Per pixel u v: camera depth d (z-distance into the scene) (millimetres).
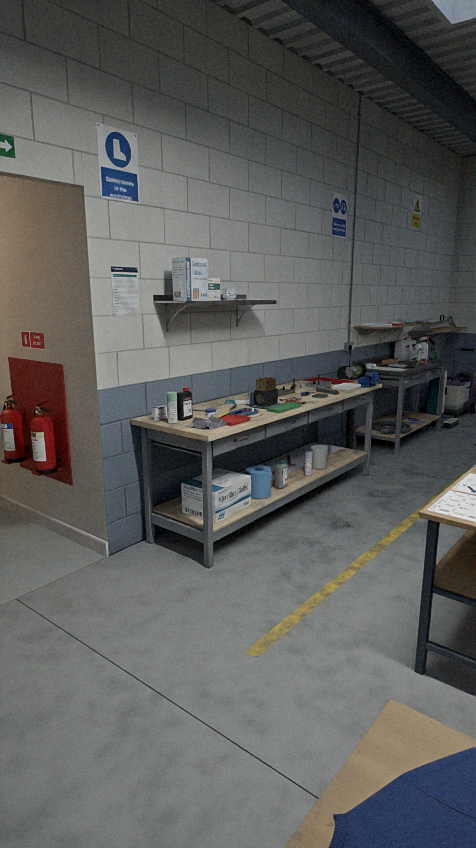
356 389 4608
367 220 5694
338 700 2296
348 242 5447
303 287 4925
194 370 3950
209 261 3902
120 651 2614
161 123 3375
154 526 3869
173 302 3426
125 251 3306
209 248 3886
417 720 1160
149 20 3191
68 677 2437
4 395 4045
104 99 3036
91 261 3128
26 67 2670
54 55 2772
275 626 2808
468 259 7822
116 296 3300
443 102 4927
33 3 2649
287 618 2877
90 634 2745
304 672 2466
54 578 3287
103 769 1965
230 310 4172
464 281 7914
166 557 3547
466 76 4827
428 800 971
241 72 3868
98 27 2942
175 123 3463
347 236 5414
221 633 2751
